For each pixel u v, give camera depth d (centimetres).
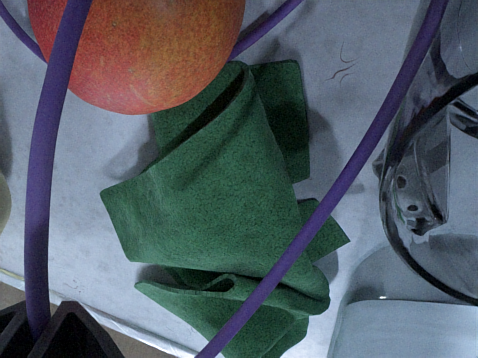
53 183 35.4
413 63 16.0
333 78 24.7
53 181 35.3
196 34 18.8
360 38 23.1
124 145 31.3
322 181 28.5
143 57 19.2
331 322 35.4
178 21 18.4
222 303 36.0
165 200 28.6
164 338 42.9
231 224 28.2
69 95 30.3
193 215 28.2
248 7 23.8
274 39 24.4
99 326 10.5
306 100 25.8
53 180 35.3
